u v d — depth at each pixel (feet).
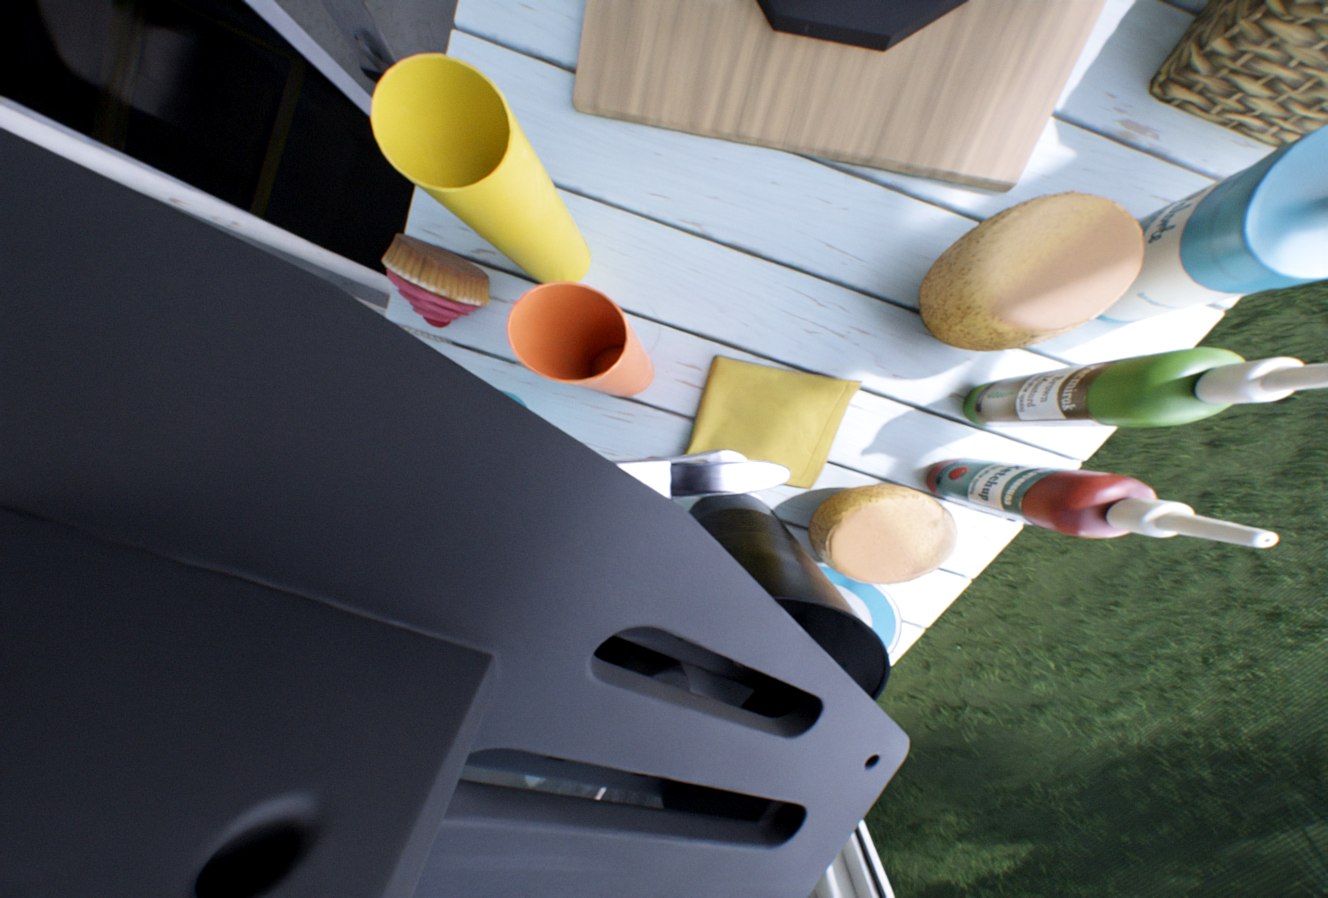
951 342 0.764
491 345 0.914
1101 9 0.658
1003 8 0.663
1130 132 0.735
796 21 0.663
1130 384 0.549
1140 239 0.606
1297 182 0.538
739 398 0.919
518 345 0.577
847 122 0.723
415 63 0.460
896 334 0.870
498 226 0.590
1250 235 0.559
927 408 0.926
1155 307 0.741
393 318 0.903
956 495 0.859
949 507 1.004
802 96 0.713
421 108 0.510
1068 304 0.634
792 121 0.726
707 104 0.723
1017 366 0.882
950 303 0.679
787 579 0.421
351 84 2.004
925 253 0.815
